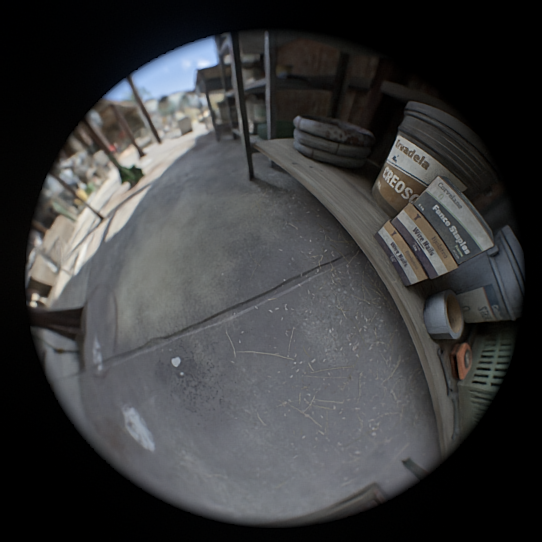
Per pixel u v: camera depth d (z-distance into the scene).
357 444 0.205
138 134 1.669
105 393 0.214
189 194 0.603
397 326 0.349
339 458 0.188
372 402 0.263
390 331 0.345
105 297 0.380
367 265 0.434
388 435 0.199
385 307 0.376
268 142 0.444
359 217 0.257
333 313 0.375
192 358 0.324
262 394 0.293
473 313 0.112
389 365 0.302
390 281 0.203
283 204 0.541
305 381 0.306
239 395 0.290
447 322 0.122
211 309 0.380
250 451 0.214
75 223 0.797
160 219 0.540
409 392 0.254
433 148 0.083
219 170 0.692
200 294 0.397
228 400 0.282
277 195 0.566
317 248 0.457
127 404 0.223
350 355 0.327
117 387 0.241
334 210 0.270
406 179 0.169
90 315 0.339
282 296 0.396
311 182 0.302
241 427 0.249
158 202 0.605
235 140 0.979
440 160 0.087
